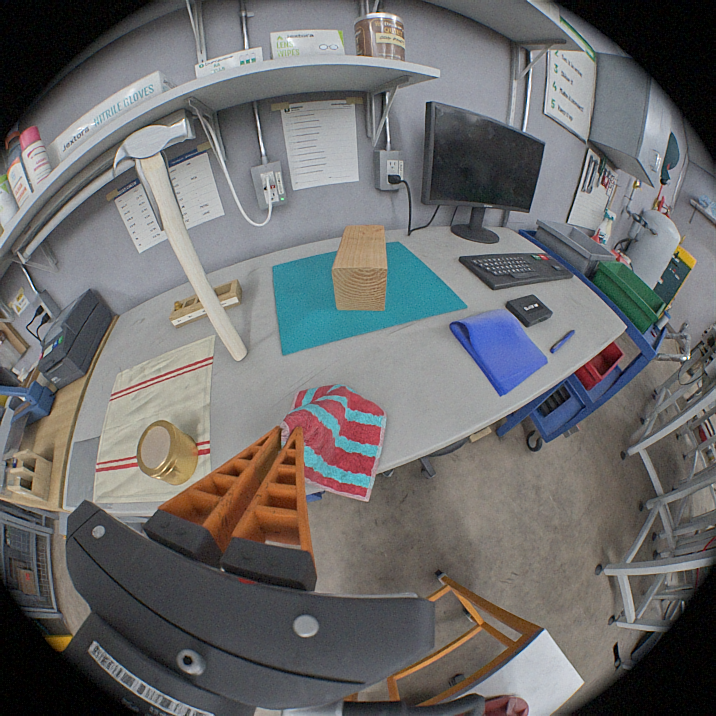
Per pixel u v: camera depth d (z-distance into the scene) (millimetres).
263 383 335
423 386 319
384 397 312
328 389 297
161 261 509
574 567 543
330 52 160
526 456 1015
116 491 212
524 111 347
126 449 260
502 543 760
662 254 682
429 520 896
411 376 330
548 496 849
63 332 302
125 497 210
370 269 345
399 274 486
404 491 996
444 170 448
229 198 468
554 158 503
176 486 234
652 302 401
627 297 387
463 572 710
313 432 179
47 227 157
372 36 132
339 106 352
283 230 599
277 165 415
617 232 940
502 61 201
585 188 595
